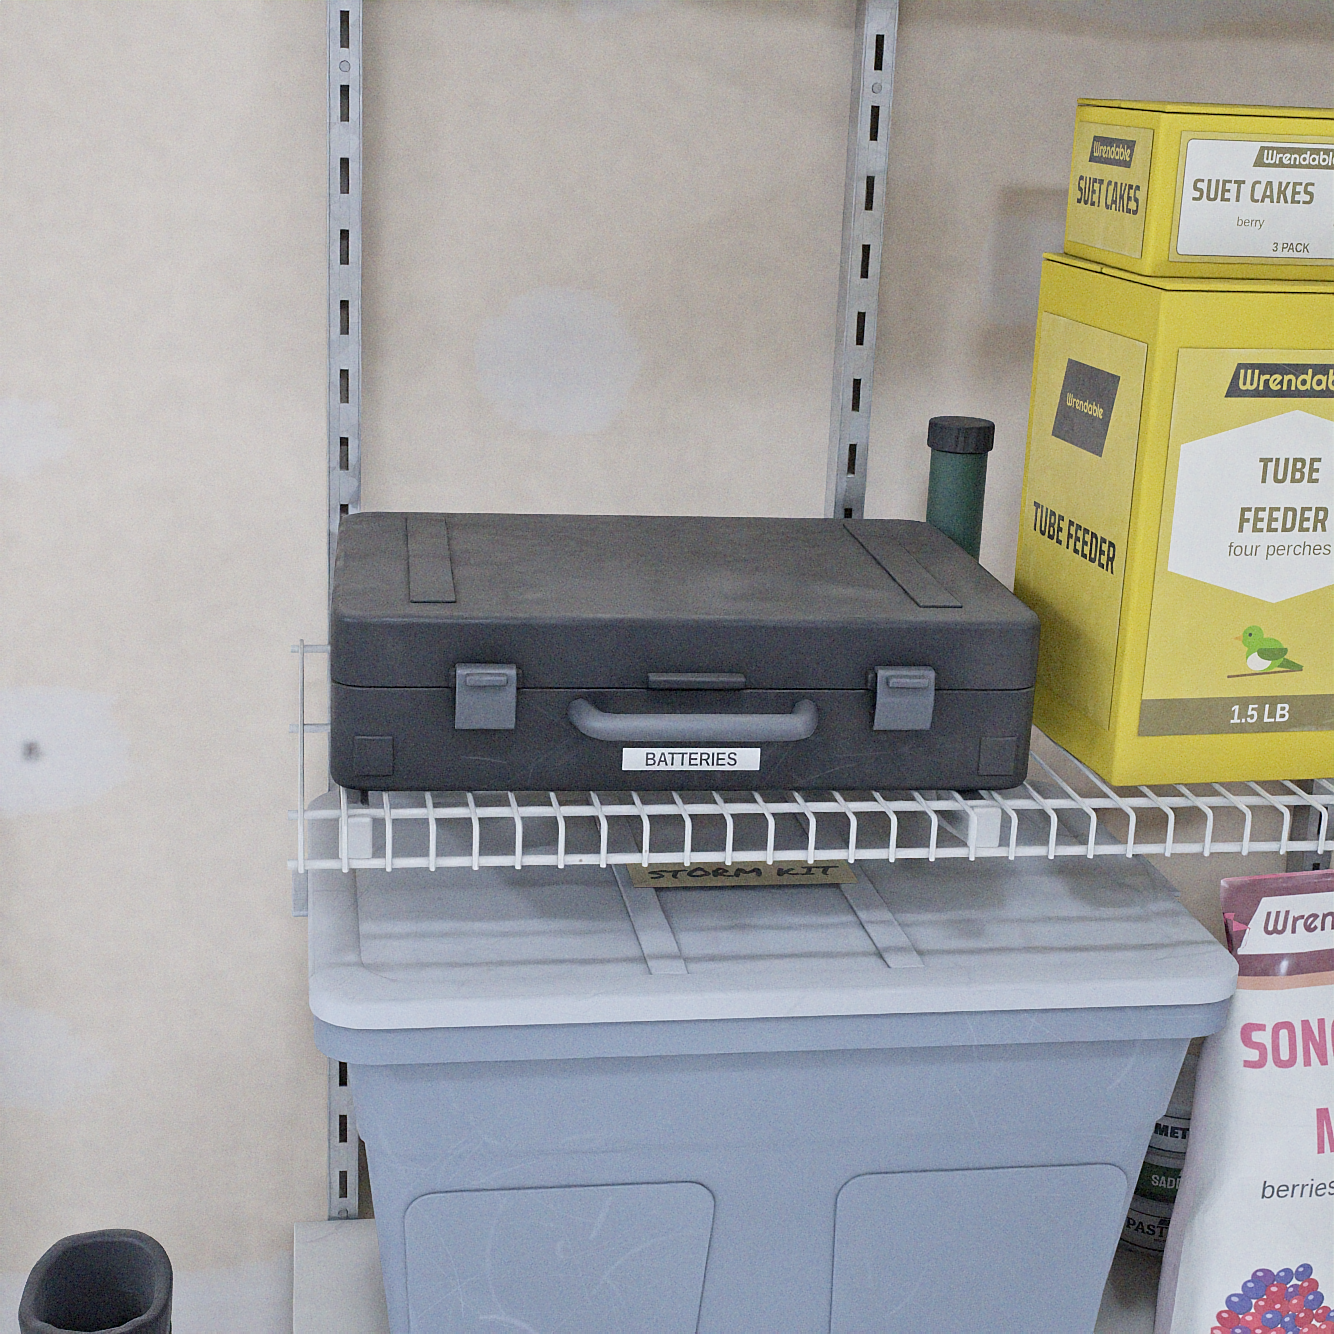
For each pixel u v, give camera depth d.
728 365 1.679
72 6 1.533
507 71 1.592
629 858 1.301
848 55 1.628
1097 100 1.411
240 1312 1.841
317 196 1.596
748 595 1.371
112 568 1.648
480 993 1.329
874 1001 1.364
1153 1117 1.449
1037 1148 1.445
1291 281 1.346
